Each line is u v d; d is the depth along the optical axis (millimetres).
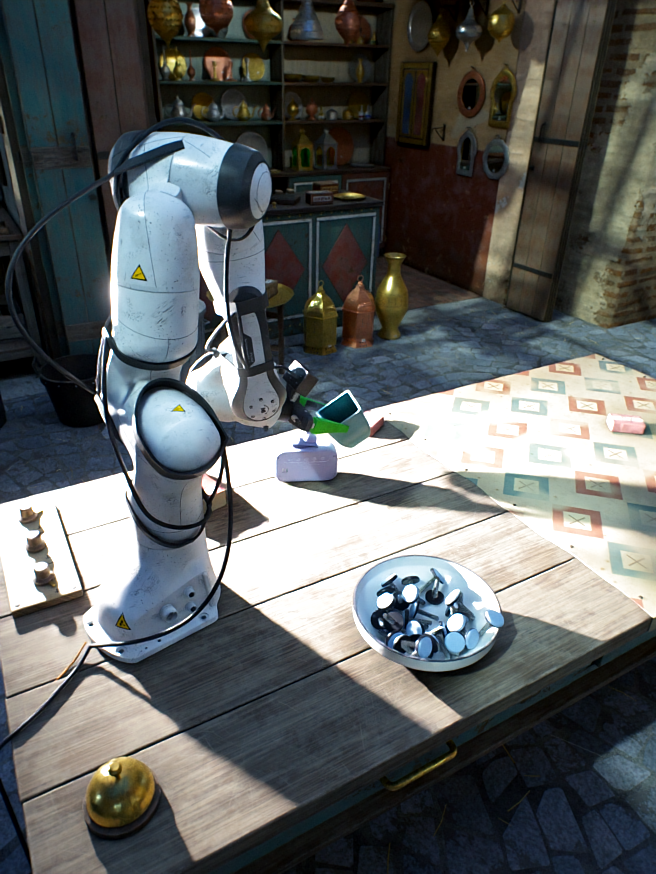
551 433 1588
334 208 4021
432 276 5632
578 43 3864
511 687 929
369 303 4030
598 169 4322
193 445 812
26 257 3444
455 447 1518
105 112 2968
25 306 3414
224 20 3417
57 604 1052
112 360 850
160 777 800
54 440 3047
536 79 4240
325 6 5218
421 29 5047
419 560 1091
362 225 4199
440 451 1501
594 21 3746
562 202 4231
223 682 925
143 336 799
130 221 753
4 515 1229
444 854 1470
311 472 1368
